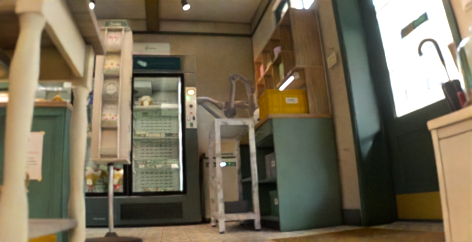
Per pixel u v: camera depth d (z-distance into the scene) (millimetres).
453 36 1464
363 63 2537
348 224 2447
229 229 2946
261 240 2027
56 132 2016
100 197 3574
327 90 2777
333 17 2699
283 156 2553
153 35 4978
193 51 5042
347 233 1965
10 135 514
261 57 3934
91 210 3476
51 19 673
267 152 3170
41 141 1986
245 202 2771
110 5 4561
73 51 865
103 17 4849
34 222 709
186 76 4080
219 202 2629
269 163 2955
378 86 2498
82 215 898
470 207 819
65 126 2049
